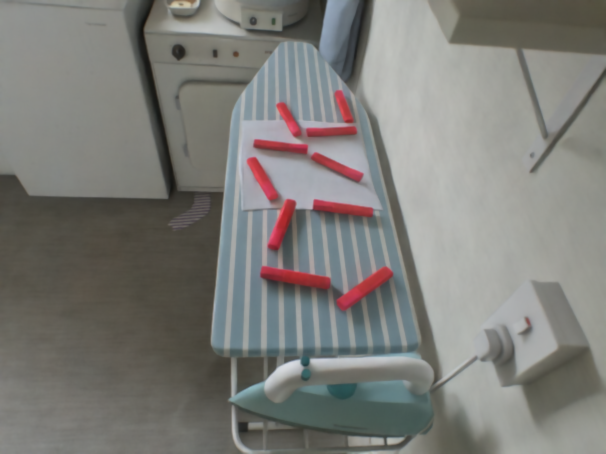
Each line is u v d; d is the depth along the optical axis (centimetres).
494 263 51.9
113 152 165.7
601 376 35.4
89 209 185.0
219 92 149.7
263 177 84.5
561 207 40.5
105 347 147.8
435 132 70.3
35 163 167.8
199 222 186.9
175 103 156.4
